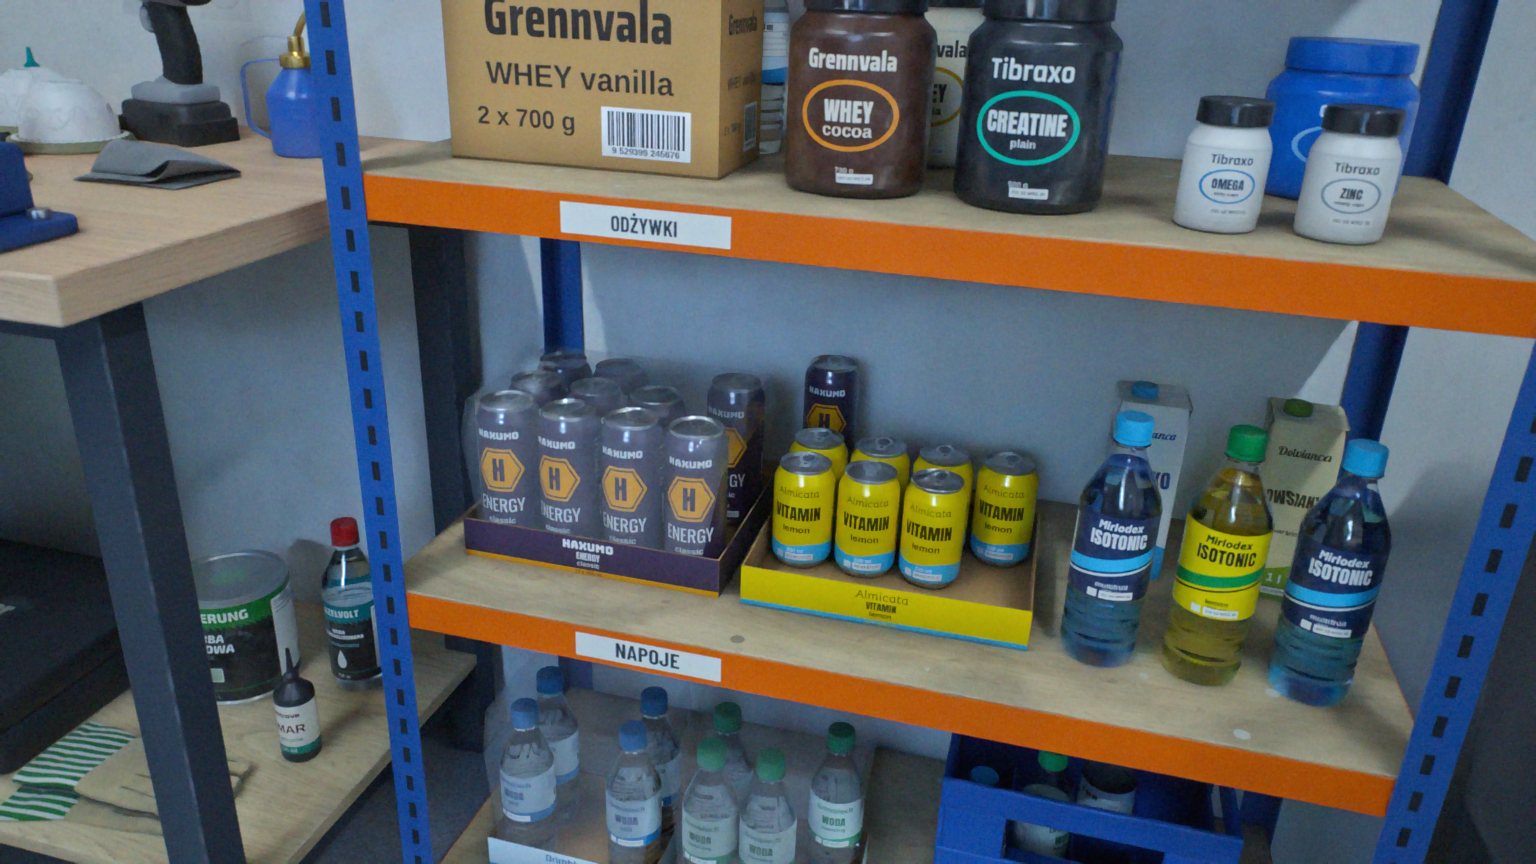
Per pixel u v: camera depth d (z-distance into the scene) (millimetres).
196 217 1011
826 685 1055
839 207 918
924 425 1417
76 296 845
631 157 1020
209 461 1754
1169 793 1382
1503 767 1125
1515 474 823
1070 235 852
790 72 953
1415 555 1315
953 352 1372
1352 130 827
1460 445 1257
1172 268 836
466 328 1493
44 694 1406
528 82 1020
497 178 980
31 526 1913
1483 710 1187
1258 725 996
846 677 1046
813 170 951
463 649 1648
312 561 1774
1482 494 1270
